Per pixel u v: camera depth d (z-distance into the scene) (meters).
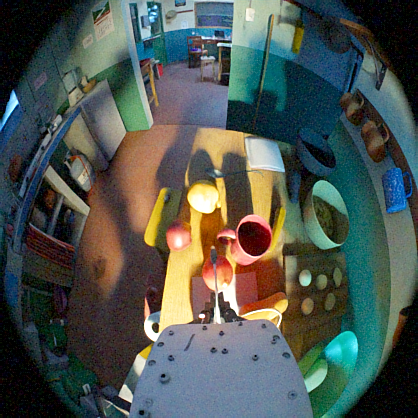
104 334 0.744
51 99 0.549
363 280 0.207
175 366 0.052
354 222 0.298
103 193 1.320
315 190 0.403
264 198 0.424
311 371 0.166
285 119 1.339
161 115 1.871
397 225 0.097
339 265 0.306
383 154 0.134
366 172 0.236
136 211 1.230
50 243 0.615
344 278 0.285
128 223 1.181
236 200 0.421
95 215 1.209
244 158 0.490
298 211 0.406
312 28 0.413
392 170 0.095
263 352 0.057
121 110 1.451
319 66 0.689
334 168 0.344
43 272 0.504
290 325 0.259
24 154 0.369
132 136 1.697
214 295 0.162
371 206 0.217
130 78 1.102
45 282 0.690
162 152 1.527
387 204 0.121
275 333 0.072
